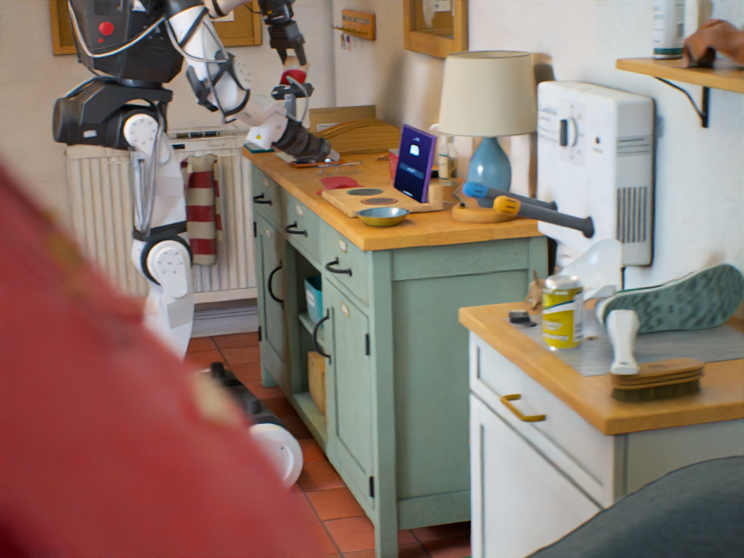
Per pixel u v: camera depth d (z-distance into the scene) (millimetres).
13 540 268
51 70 4860
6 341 317
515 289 3208
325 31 5081
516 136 3388
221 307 5218
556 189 2929
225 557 333
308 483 3784
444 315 3176
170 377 446
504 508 2474
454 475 3277
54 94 4881
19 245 360
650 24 2652
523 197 2919
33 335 331
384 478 3218
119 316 425
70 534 281
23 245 361
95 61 3465
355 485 3446
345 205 3319
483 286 3185
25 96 4857
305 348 4125
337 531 3474
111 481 320
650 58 2458
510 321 2420
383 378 3160
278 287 4227
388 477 3220
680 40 2419
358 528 3488
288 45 3906
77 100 3548
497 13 3438
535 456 2278
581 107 2765
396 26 4293
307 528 441
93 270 491
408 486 3252
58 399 319
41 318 342
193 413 433
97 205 4878
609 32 2830
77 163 4824
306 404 4040
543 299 2260
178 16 3320
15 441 289
